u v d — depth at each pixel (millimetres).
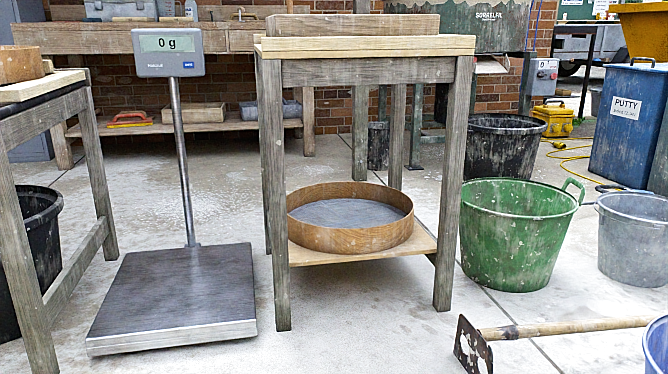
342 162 3093
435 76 1229
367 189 1788
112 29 2725
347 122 3902
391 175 1841
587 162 3065
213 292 1442
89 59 3380
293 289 1606
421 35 1252
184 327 1276
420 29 1246
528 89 2885
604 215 1602
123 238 2000
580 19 10132
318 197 1789
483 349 1119
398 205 1709
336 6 3587
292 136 3827
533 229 1456
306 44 1130
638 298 1543
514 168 2470
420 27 1244
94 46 2736
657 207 1718
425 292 1584
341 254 1406
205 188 2611
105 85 3457
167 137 3663
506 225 1471
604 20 9860
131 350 1263
